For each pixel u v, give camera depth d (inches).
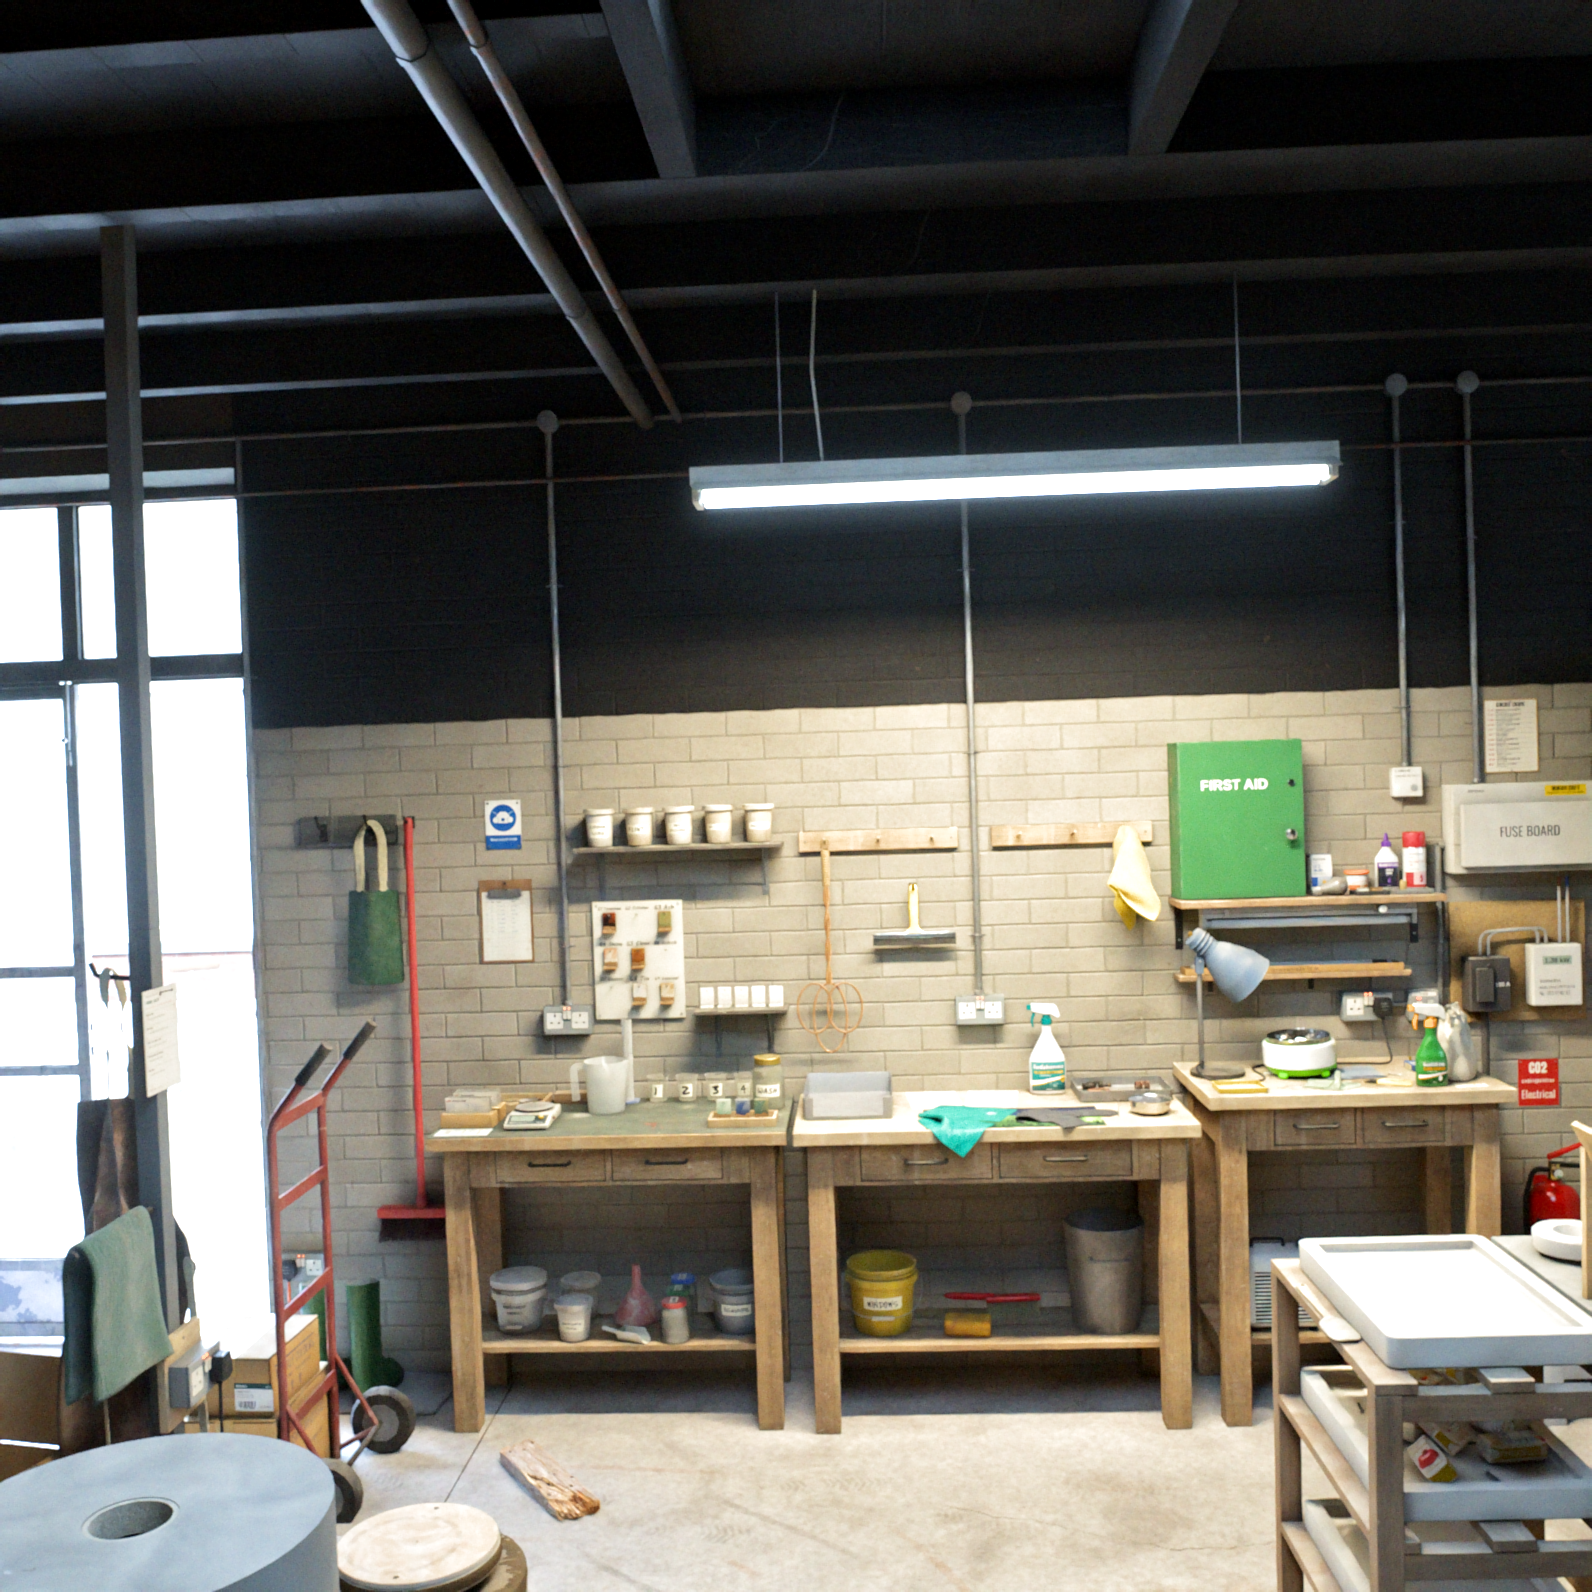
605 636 178.99
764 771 178.43
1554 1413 92.61
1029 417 176.00
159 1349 116.02
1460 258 132.65
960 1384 173.55
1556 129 106.68
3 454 182.08
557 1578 133.60
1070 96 108.30
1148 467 137.62
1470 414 173.52
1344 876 175.41
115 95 105.62
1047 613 176.41
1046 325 156.91
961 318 157.32
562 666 179.32
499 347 159.74
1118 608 175.99
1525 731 173.86
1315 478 140.65
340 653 180.59
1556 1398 92.58
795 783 178.28
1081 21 100.01
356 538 180.18
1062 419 175.82
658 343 158.91
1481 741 174.30
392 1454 159.73
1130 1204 177.47
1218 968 166.84
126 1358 111.09
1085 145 108.33
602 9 85.55
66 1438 115.87
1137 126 103.92
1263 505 174.91
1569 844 169.57
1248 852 170.06
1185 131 107.96
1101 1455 154.22
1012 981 177.56
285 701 181.05
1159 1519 140.54
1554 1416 92.61
